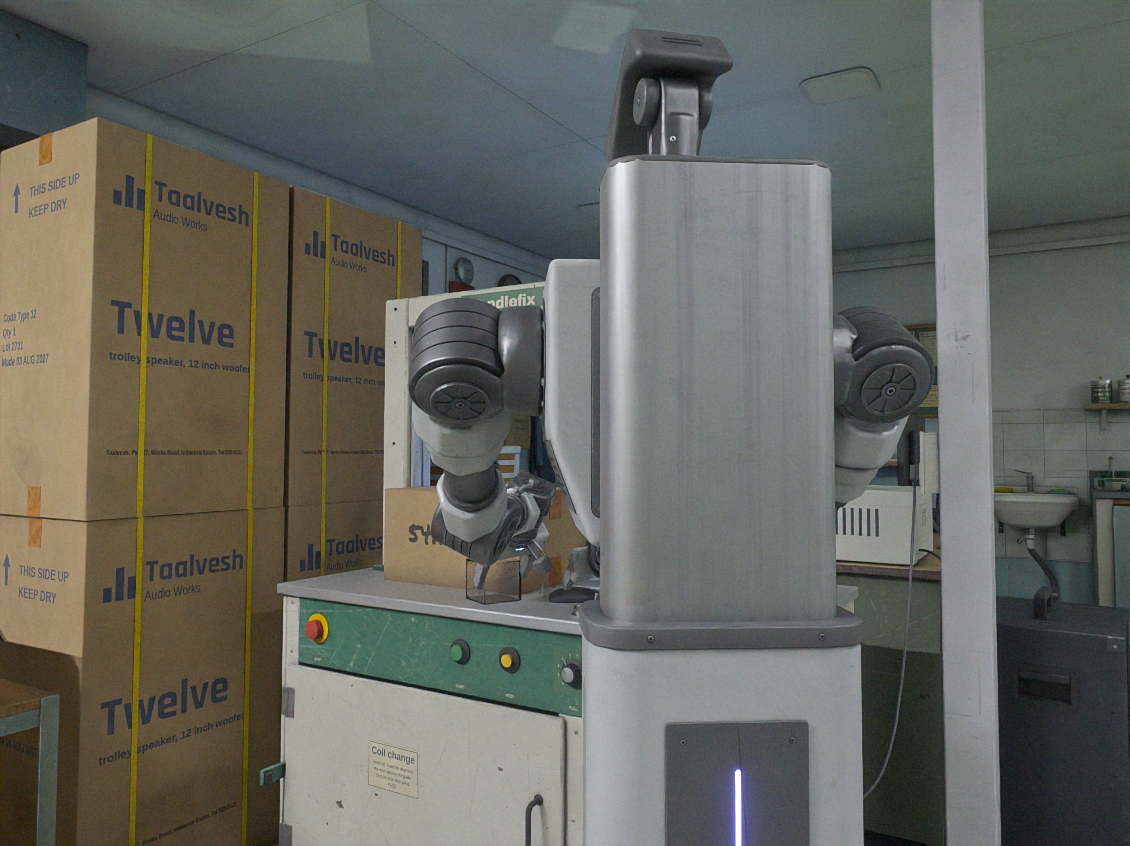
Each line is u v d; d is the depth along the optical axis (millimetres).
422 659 1550
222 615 1797
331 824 1636
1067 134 3284
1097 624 1908
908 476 2554
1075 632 1827
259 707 1874
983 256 1762
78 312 1586
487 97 2955
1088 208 4287
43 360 1643
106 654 1578
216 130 3269
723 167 618
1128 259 4414
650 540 601
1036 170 3708
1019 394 4653
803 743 584
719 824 578
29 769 1618
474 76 2788
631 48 798
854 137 3323
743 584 604
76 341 1585
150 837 1645
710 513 605
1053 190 3992
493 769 1441
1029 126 3204
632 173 615
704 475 606
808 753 585
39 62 2447
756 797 580
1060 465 4531
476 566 1508
